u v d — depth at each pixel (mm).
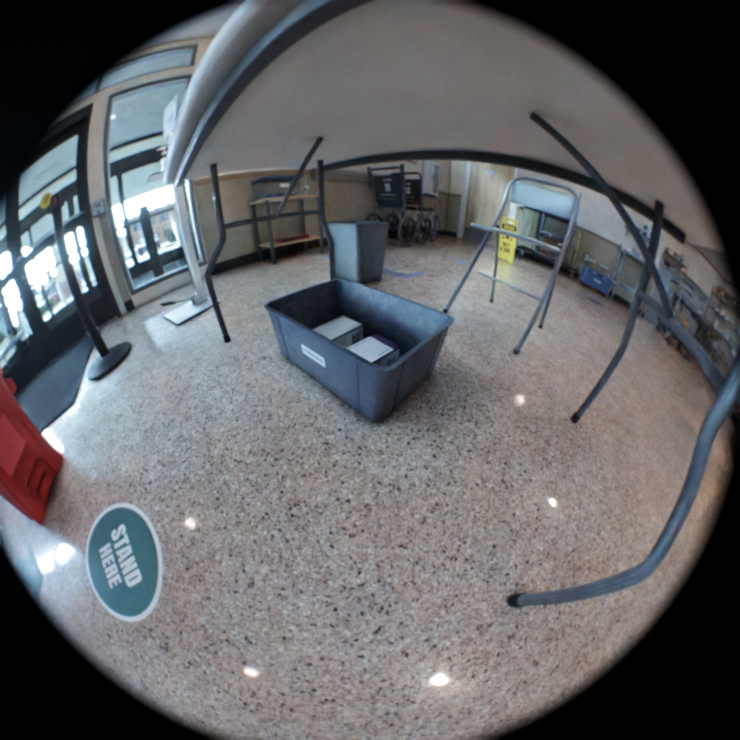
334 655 189
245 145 376
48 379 690
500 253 2411
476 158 418
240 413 600
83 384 676
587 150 128
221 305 1216
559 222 2442
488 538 340
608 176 157
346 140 449
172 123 461
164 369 756
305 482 456
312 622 239
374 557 337
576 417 519
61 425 464
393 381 490
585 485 371
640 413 501
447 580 290
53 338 860
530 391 650
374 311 800
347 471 478
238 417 589
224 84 96
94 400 601
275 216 713
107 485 362
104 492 343
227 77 86
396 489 443
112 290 1188
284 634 214
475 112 190
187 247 1003
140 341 955
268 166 675
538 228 2569
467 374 721
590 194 1683
